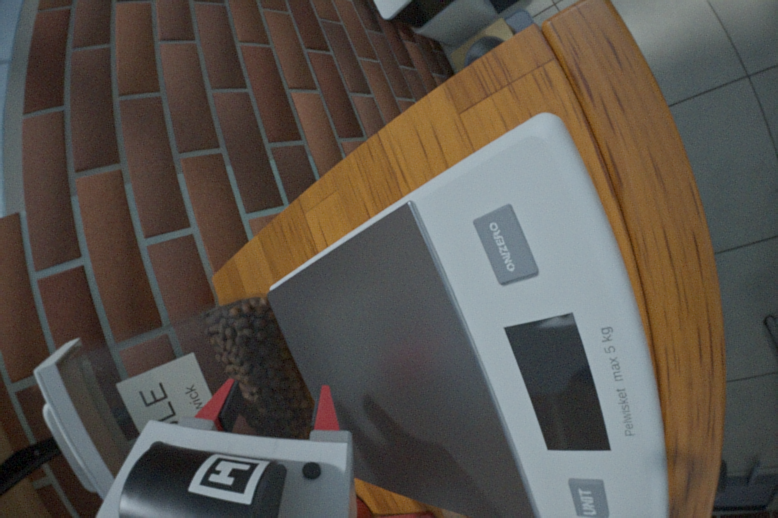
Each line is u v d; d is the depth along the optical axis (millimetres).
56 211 281
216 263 412
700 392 75
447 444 138
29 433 207
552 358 95
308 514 78
